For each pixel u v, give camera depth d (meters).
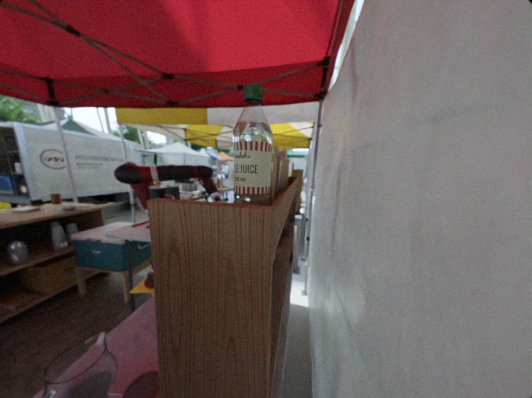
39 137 3.416
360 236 0.382
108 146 4.464
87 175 4.103
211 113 2.468
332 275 0.734
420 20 0.227
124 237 1.420
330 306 0.733
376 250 0.317
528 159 0.137
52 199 2.074
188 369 0.237
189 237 0.201
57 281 1.835
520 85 0.143
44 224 2.076
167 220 0.203
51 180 3.588
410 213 0.241
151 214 0.207
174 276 0.216
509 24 0.151
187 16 1.318
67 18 1.448
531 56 0.137
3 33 1.592
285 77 1.598
